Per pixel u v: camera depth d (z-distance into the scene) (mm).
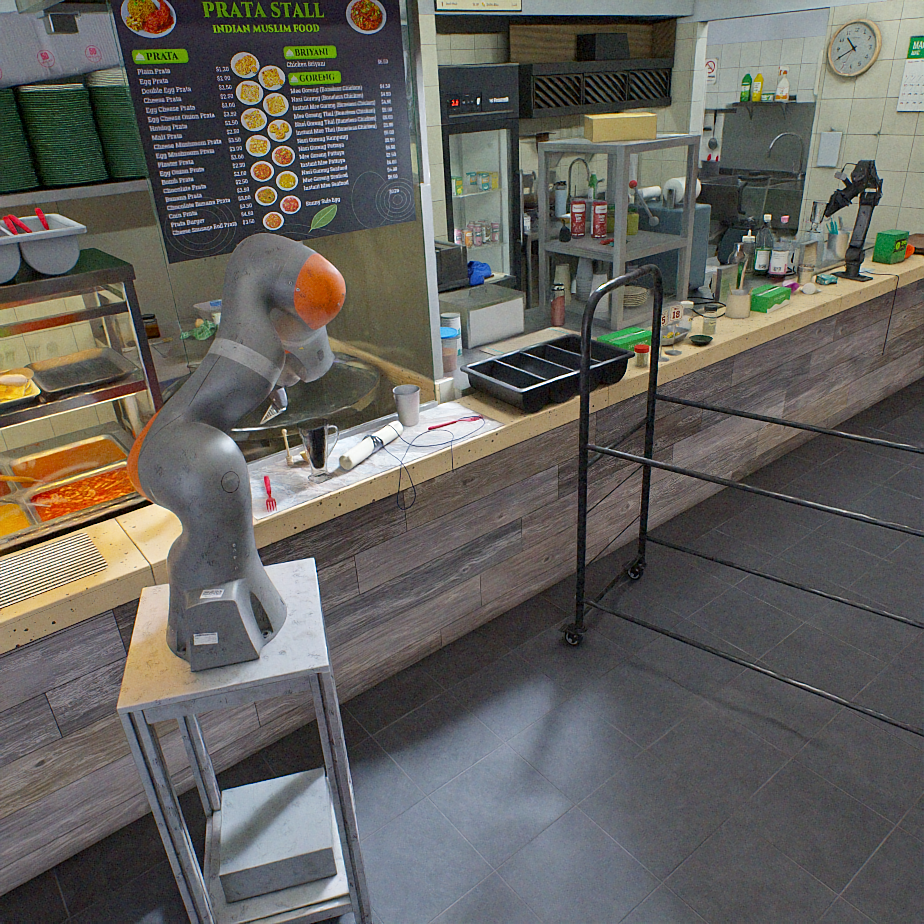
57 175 2933
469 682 2553
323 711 1476
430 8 3985
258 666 1434
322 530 2209
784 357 3584
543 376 2618
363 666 2498
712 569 3057
